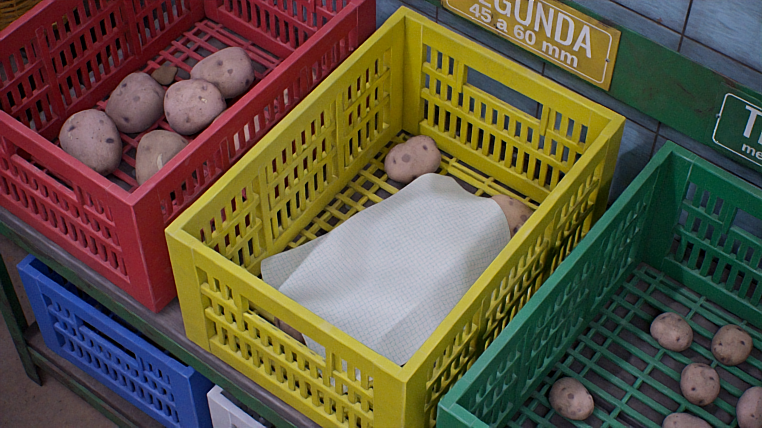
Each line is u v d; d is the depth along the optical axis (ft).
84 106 5.266
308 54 4.663
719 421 4.418
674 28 4.283
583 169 4.306
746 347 4.507
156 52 5.491
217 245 4.812
